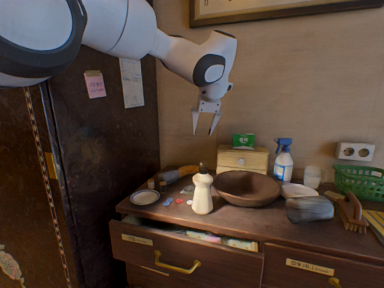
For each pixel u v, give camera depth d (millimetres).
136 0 276
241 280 505
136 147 852
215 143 985
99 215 662
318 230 541
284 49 791
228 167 862
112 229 609
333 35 732
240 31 824
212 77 492
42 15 148
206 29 863
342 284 480
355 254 460
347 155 791
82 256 603
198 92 945
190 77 481
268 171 938
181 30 896
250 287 502
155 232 559
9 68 157
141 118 874
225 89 597
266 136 900
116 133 715
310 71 783
